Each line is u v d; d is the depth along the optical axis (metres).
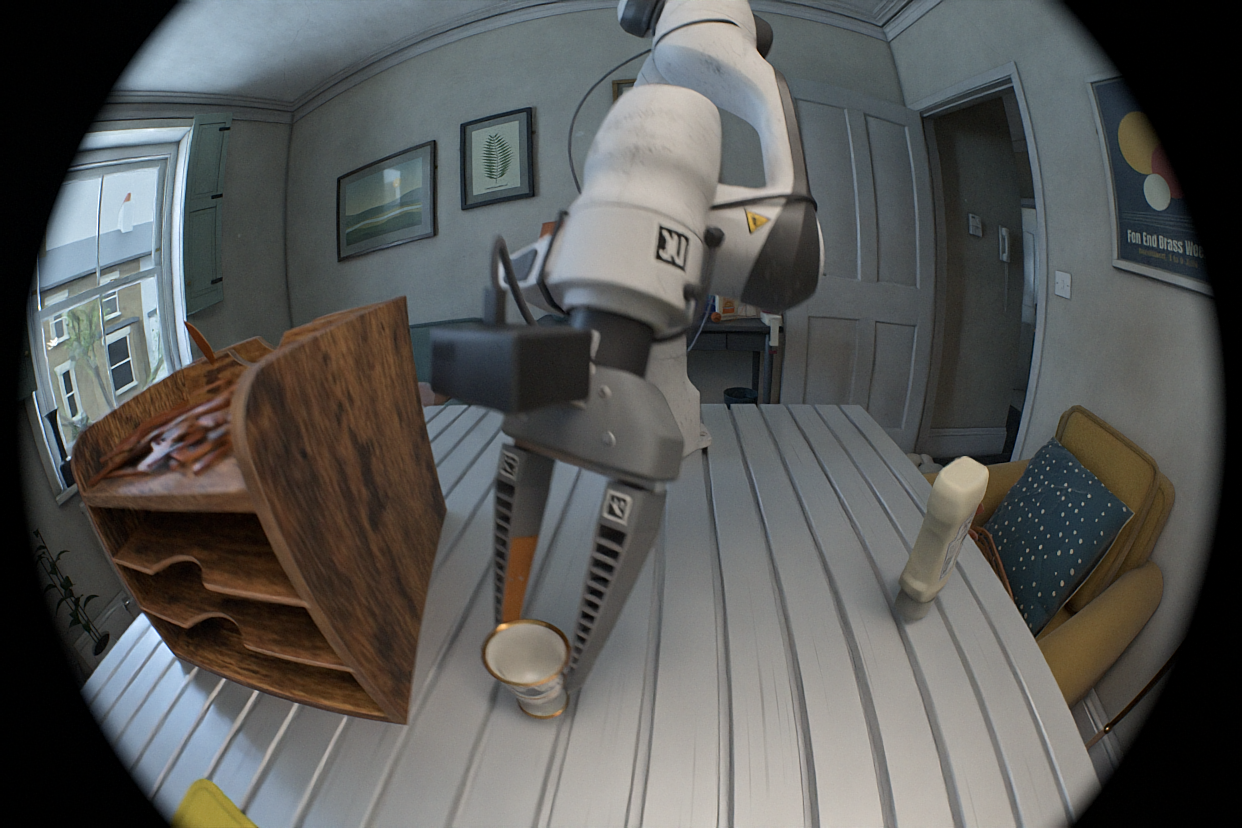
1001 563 0.546
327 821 0.110
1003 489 0.746
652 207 0.211
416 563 0.358
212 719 0.134
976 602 0.278
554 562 0.420
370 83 1.597
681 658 0.300
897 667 0.242
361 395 0.286
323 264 2.104
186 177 0.845
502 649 0.252
